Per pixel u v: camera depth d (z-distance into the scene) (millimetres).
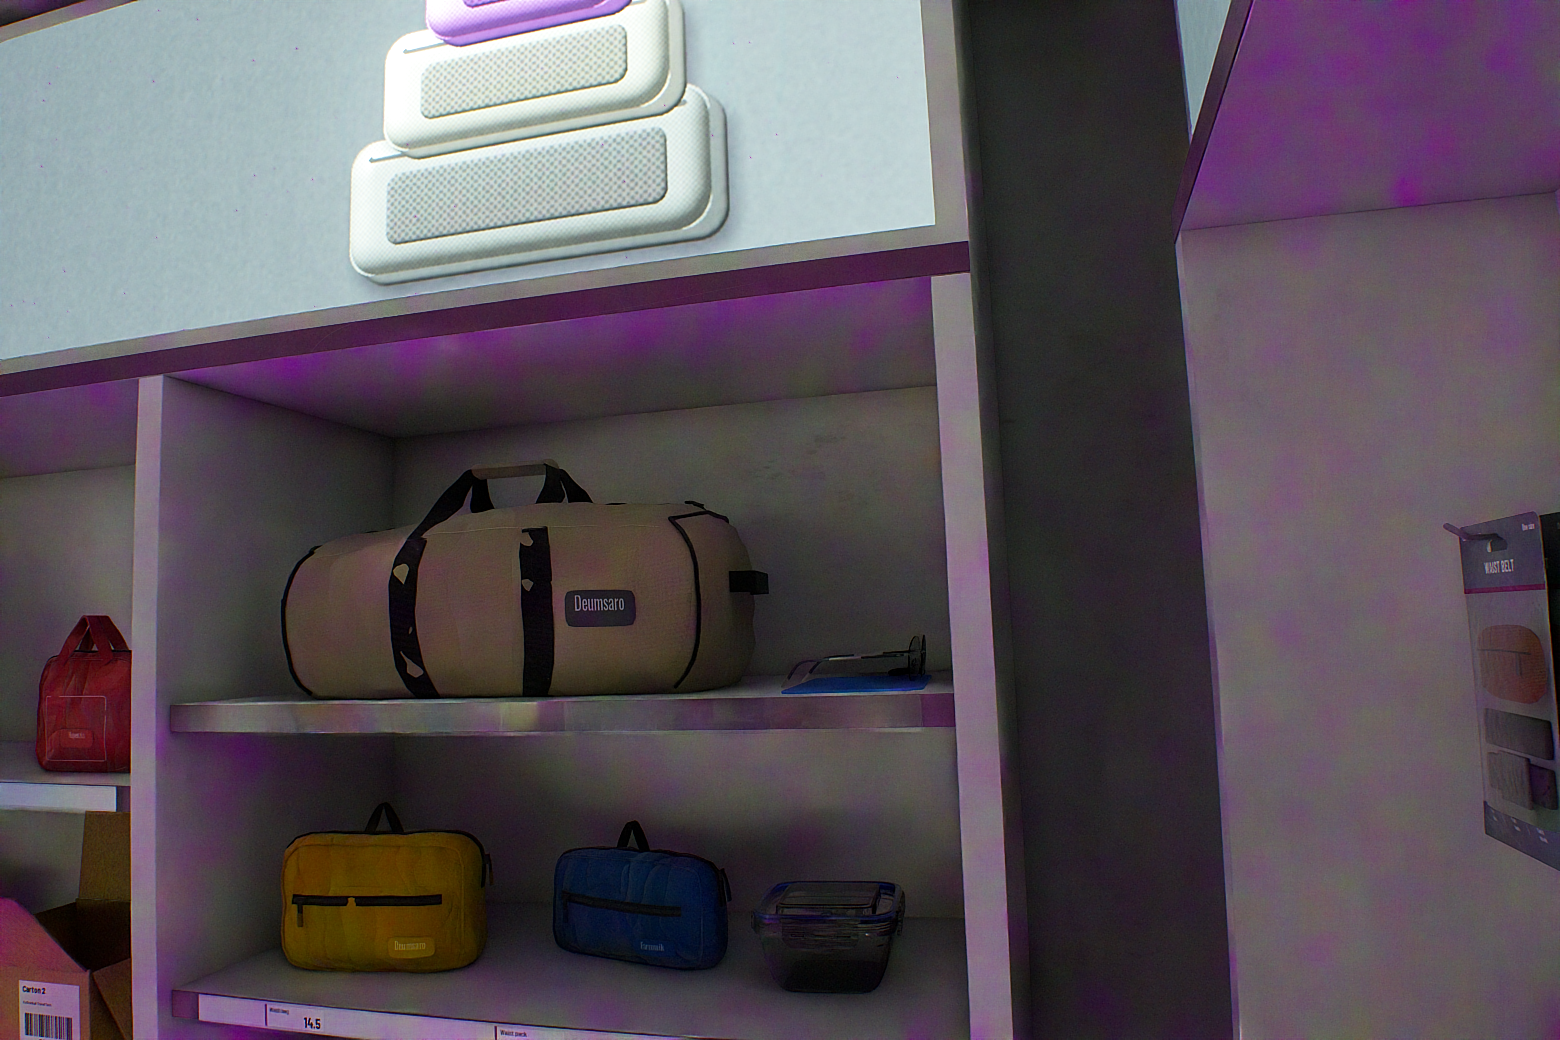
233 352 1126
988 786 879
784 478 1411
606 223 1043
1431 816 750
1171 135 1339
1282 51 565
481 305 1049
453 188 1094
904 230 964
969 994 867
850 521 1382
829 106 993
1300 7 522
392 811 1207
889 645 1353
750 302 990
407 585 1096
